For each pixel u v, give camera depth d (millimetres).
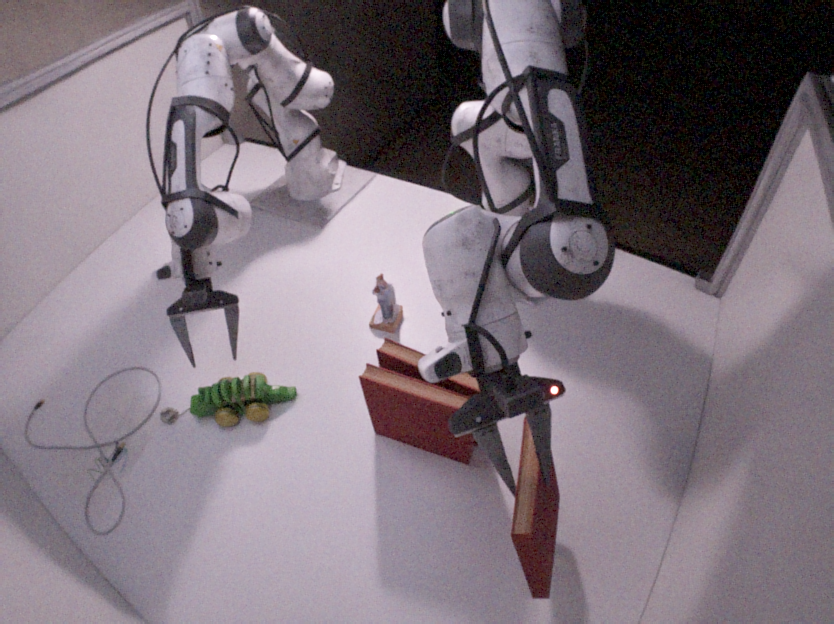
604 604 668
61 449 895
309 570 743
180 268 839
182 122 724
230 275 1217
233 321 913
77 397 987
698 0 5951
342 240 1275
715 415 783
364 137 2933
